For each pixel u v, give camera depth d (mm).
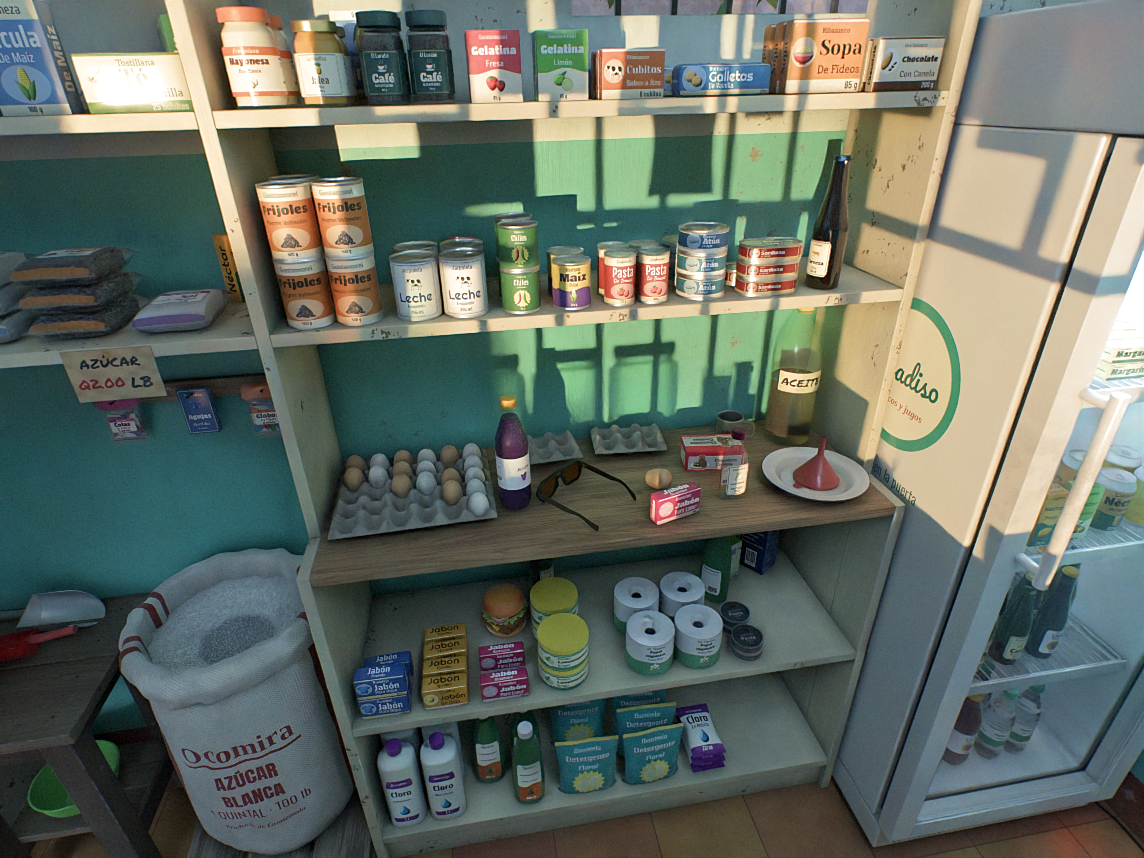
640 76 943
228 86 940
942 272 1109
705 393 1524
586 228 1297
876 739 1451
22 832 1420
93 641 1384
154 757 1576
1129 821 1563
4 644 1364
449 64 909
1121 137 791
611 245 1149
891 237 1183
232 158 927
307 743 1351
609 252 1097
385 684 1264
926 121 1067
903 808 1381
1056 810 1573
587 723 1620
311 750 1363
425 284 1038
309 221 978
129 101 855
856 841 1552
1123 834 1552
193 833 1605
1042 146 897
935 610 1212
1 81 825
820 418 1493
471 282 1045
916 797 1368
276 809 1358
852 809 1586
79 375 994
